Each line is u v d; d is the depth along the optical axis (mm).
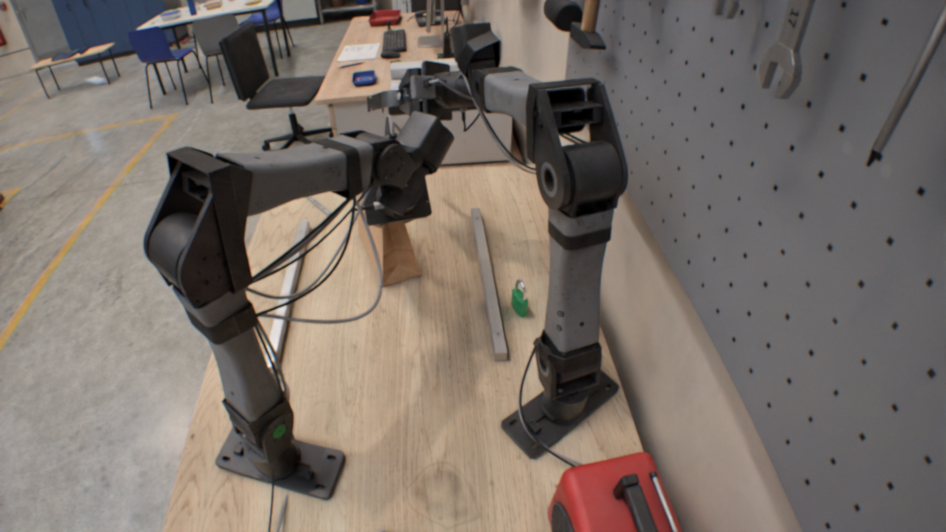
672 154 518
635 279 702
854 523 254
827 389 292
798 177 315
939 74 185
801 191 313
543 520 573
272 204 432
